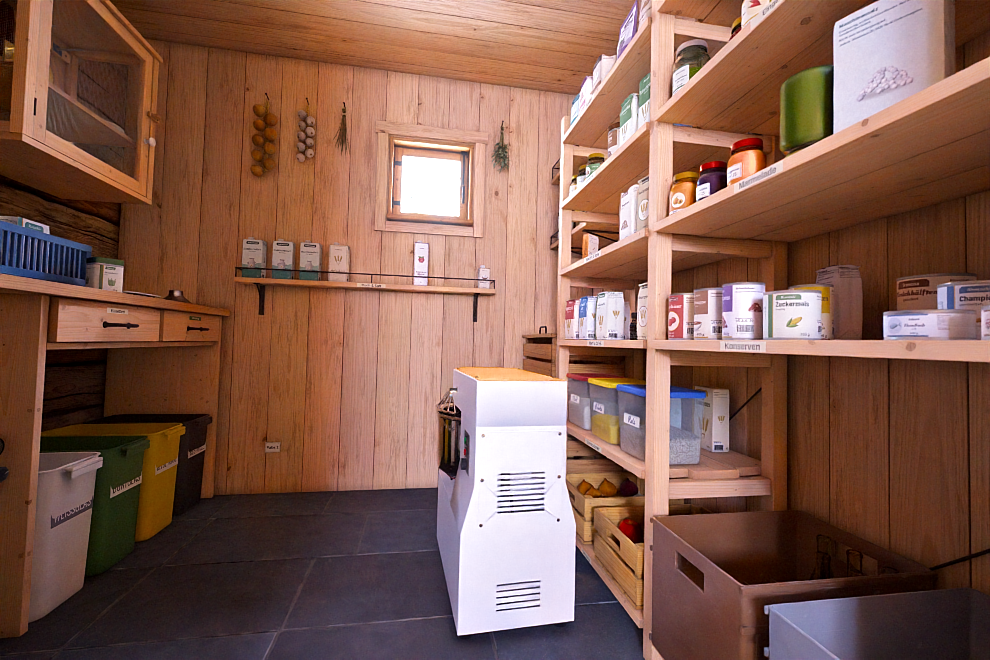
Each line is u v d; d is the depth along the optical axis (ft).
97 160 4.983
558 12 6.264
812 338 2.366
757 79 3.041
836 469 3.372
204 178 7.145
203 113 7.172
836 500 3.364
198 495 6.651
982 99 1.615
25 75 4.057
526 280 8.049
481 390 3.788
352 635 3.798
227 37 6.971
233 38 6.991
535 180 8.139
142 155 5.767
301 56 7.393
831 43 2.668
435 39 6.888
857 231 3.268
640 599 3.739
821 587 2.524
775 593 2.478
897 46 1.962
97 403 6.592
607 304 4.730
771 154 3.869
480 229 7.874
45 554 3.919
